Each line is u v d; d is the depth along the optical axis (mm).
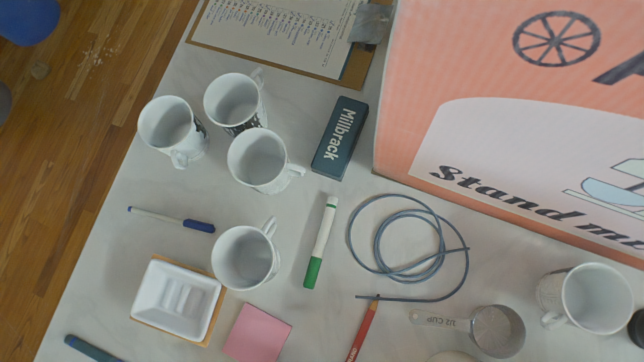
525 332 497
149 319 544
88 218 1619
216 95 592
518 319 507
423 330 549
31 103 1779
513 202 478
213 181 631
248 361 554
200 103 666
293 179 618
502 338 535
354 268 578
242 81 585
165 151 574
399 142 439
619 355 515
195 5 1808
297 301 575
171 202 630
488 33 226
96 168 1668
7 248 1626
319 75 652
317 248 574
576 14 189
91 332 595
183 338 544
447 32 240
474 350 536
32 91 1794
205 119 658
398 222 587
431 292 560
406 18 244
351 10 672
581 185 362
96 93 1754
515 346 506
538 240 561
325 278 579
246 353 557
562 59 221
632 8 172
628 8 173
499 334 537
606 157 299
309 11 680
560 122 281
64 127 1731
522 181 409
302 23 676
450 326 508
